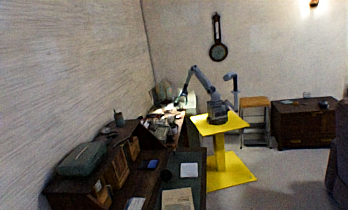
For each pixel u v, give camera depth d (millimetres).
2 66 852
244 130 3133
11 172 857
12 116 879
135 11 2477
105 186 1169
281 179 2175
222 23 2606
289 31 2510
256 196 2019
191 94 2743
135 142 1641
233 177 2294
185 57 2861
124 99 1996
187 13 2631
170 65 2945
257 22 2532
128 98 2092
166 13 2676
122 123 1550
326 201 1849
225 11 2546
